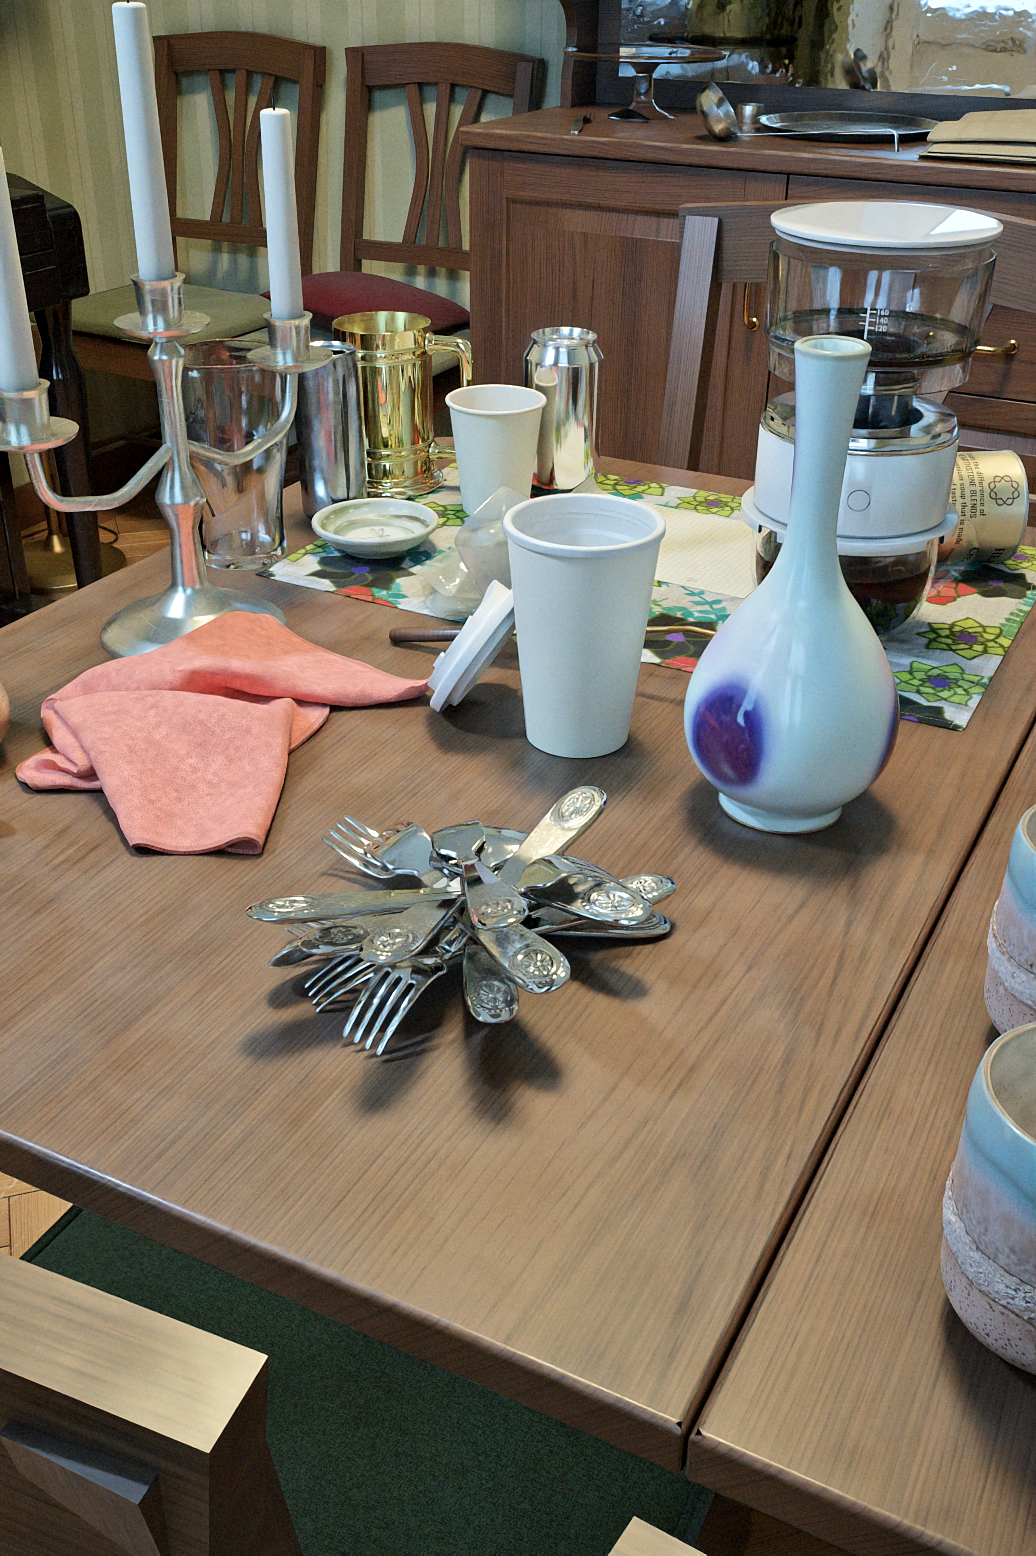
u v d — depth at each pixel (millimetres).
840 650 758
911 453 920
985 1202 481
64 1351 283
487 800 839
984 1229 484
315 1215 571
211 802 823
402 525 1182
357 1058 649
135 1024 667
